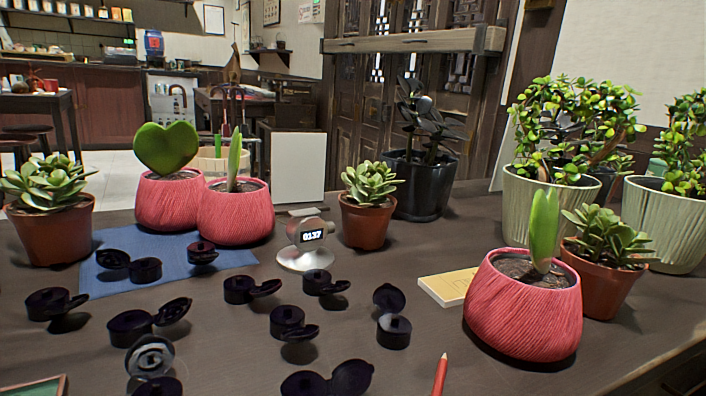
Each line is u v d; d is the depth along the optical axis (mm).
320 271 456
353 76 2197
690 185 539
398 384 329
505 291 356
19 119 3718
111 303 405
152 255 506
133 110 4138
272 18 3337
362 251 567
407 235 636
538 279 375
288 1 2994
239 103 2902
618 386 350
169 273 468
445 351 373
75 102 3874
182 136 578
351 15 2136
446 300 442
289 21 3012
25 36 3965
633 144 942
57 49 3842
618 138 512
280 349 358
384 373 340
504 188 605
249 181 597
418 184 663
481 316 373
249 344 362
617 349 396
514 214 589
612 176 712
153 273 443
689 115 516
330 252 541
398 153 776
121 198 2846
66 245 461
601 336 415
